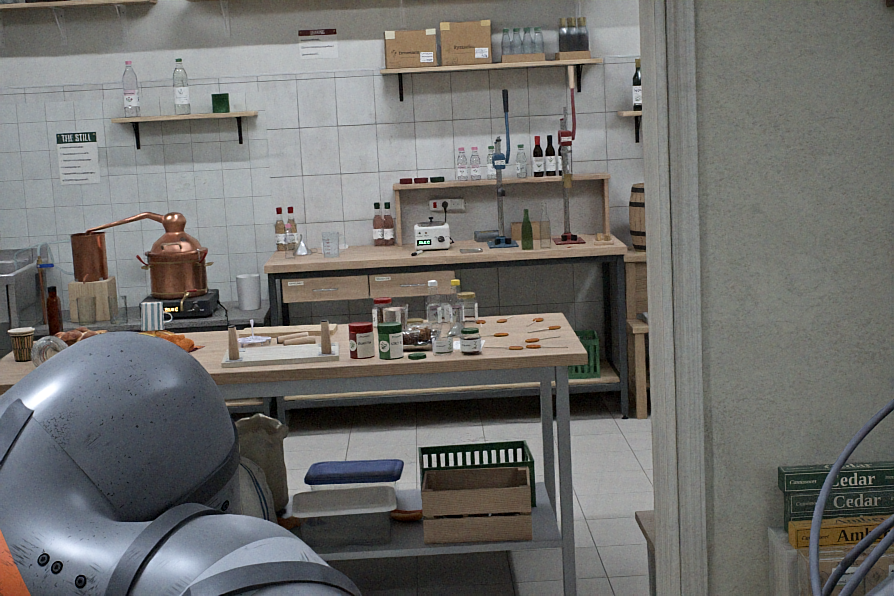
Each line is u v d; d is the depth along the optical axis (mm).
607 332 7825
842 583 2262
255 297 7442
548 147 7631
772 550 2436
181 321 7192
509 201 7736
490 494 4796
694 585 2461
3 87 7611
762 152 2361
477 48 7421
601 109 7713
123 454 943
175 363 986
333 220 7768
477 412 7635
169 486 975
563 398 4723
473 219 7746
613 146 7745
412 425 7425
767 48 2335
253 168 7710
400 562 5342
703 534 2447
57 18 7565
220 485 1024
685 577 2458
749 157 2362
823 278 2396
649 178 2456
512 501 4797
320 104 7670
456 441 7058
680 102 2333
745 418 2430
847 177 2371
